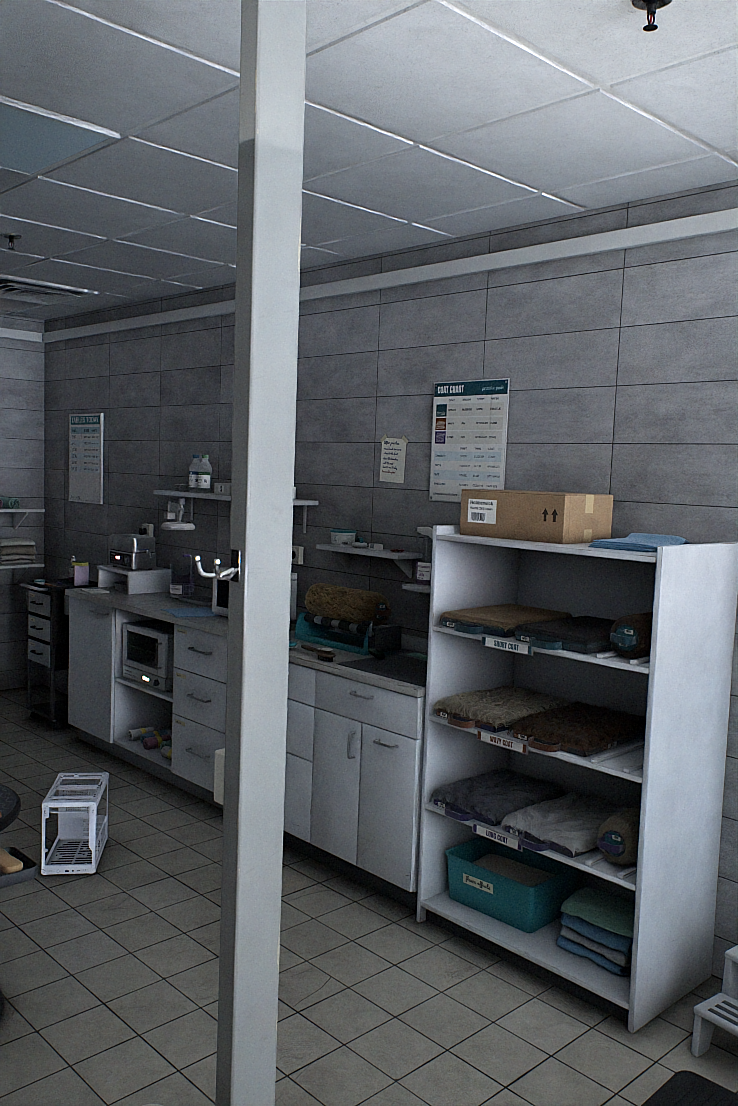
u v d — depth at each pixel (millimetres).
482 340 3687
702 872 2981
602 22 1951
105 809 4348
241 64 1363
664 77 2204
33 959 3038
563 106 2391
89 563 6118
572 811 3133
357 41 2072
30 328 6390
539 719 3054
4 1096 2394
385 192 3174
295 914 3396
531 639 2919
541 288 3478
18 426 6394
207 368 5063
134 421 5638
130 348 5639
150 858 3830
